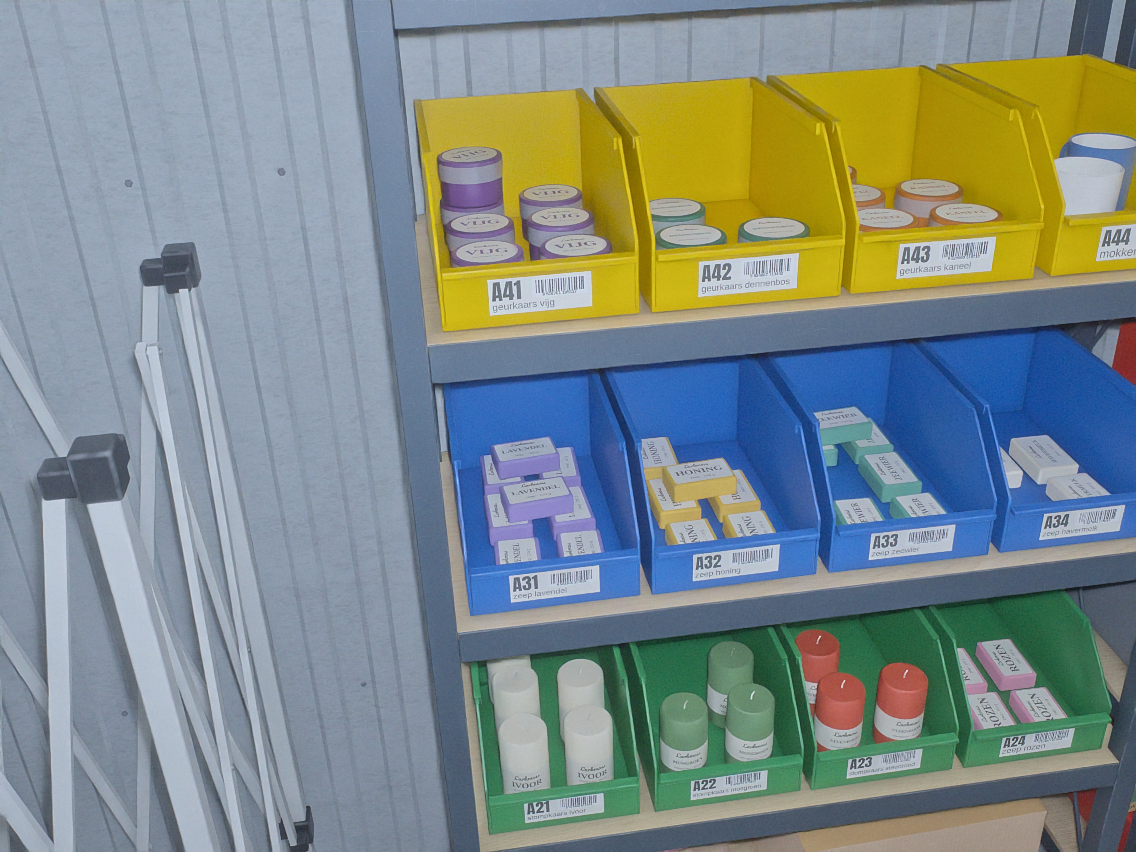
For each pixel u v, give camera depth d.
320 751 1.999
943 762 1.620
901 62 1.568
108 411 1.641
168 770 1.104
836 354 1.676
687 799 1.577
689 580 1.397
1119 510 1.444
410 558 1.836
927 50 1.566
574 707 1.643
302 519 1.766
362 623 1.882
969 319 1.247
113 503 0.960
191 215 1.526
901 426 1.677
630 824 1.564
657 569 1.381
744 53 1.525
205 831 1.149
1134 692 1.578
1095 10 1.529
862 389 1.711
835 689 1.606
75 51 1.410
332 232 1.559
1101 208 1.277
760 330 1.216
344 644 1.898
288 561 1.805
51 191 1.484
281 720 1.732
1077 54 1.561
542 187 1.432
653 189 1.516
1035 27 1.567
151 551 1.561
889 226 1.254
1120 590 1.803
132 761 1.949
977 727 1.662
